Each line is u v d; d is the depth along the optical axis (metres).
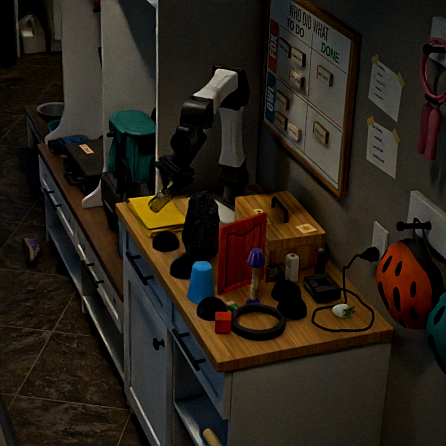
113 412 3.707
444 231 2.434
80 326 4.175
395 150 2.633
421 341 2.645
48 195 4.362
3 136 5.791
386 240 2.729
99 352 4.023
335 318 2.796
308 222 3.041
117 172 3.850
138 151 3.717
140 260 3.267
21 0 7.268
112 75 3.859
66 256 4.495
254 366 2.655
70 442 3.560
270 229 2.995
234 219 3.200
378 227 2.756
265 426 2.755
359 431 2.887
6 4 7.035
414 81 2.509
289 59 3.111
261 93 3.385
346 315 2.784
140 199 3.304
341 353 2.741
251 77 3.351
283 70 3.161
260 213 2.864
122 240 3.638
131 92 3.914
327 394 2.785
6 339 4.079
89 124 4.598
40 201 5.118
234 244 2.835
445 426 2.593
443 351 2.308
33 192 5.201
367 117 2.748
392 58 2.589
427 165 2.504
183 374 3.147
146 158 3.735
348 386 2.800
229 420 2.713
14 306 4.287
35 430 3.609
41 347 4.040
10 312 4.247
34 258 4.550
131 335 3.501
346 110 2.806
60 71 6.727
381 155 2.703
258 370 2.665
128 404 3.737
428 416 2.664
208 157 3.420
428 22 2.419
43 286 4.430
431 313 2.335
